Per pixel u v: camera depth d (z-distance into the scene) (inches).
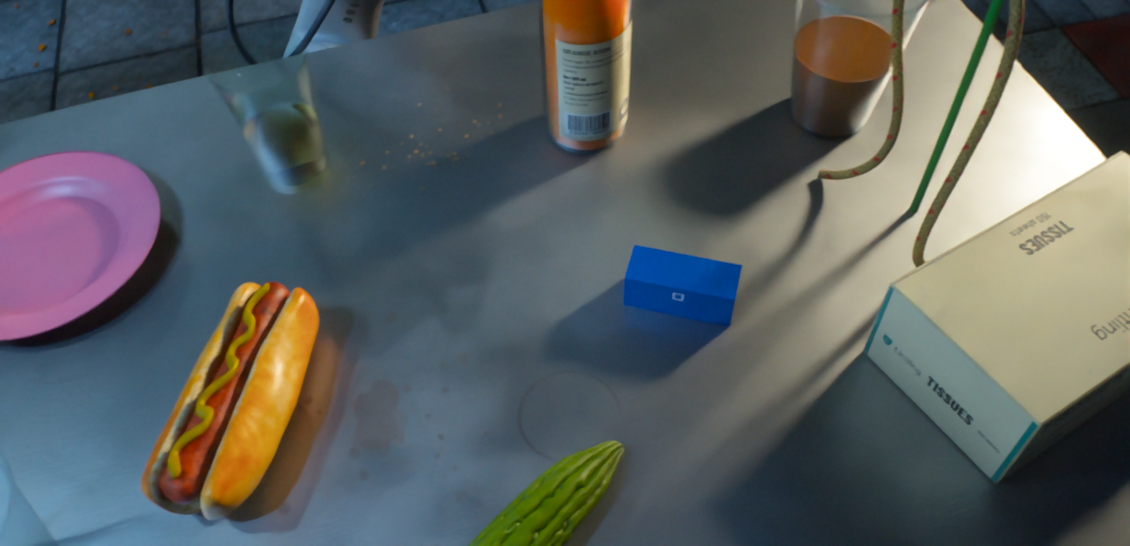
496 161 27.06
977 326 19.59
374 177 26.90
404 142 27.72
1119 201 21.53
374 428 21.89
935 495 20.24
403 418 22.01
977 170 25.91
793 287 23.79
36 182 26.68
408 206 26.14
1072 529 19.59
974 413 19.79
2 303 24.51
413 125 28.15
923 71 28.47
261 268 25.02
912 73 28.44
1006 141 26.53
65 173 26.80
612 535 20.03
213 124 28.58
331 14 34.91
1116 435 20.84
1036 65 69.79
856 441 21.10
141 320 24.16
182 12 79.11
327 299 24.28
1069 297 19.94
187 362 23.30
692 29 30.24
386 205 26.21
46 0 81.50
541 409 21.97
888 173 26.00
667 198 25.85
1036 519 19.78
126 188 26.27
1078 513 19.79
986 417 19.49
